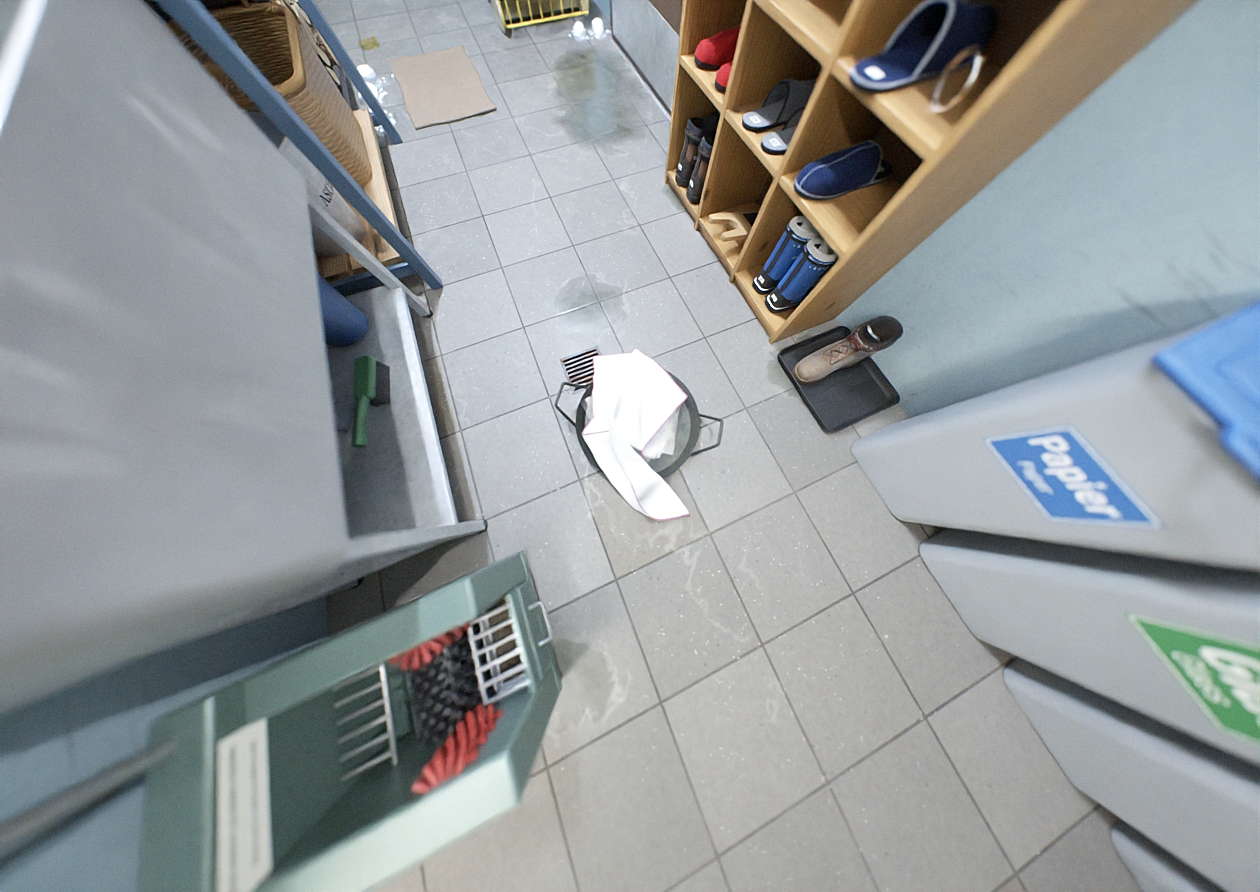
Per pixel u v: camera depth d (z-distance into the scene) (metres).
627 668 0.657
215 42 0.446
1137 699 0.457
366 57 1.382
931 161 0.428
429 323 0.930
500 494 0.770
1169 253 0.419
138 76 0.328
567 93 1.324
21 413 0.181
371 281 0.878
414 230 1.050
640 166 1.180
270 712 0.409
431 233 1.048
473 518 0.750
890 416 0.860
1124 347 0.482
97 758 0.372
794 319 0.800
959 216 0.603
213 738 0.377
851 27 0.457
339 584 0.581
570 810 0.582
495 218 1.076
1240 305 0.389
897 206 0.487
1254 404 0.299
